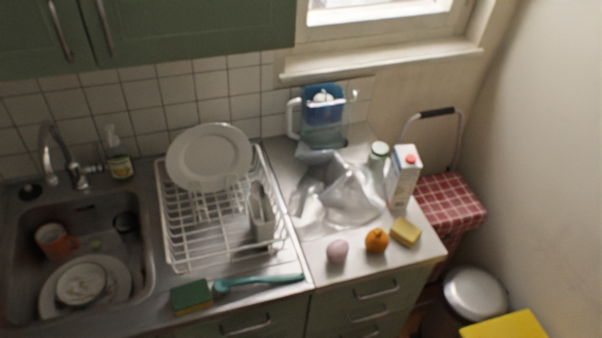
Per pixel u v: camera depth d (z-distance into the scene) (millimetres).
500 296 1729
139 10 812
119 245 1447
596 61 1269
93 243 1423
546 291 1614
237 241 1267
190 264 1227
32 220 1348
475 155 1863
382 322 1583
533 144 1549
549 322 1628
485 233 1892
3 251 1222
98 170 1361
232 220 1336
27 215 1327
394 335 1720
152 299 1151
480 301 1707
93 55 856
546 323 1643
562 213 1482
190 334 1213
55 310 1271
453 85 1689
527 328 1618
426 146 1907
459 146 1790
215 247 1268
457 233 1809
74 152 1383
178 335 1199
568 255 1489
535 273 1651
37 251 1376
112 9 797
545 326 1651
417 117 1624
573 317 1516
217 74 1338
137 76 1264
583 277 1447
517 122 1602
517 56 1547
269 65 1370
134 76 1261
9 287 1153
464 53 1562
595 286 1409
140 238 1469
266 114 1505
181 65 1281
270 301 1174
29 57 813
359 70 1474
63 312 1277
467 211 1716
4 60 804
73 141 1354
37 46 803
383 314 1435
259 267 1230
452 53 1552
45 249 1346
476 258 1985
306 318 1390
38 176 1388
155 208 1350
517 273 1745
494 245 1849
